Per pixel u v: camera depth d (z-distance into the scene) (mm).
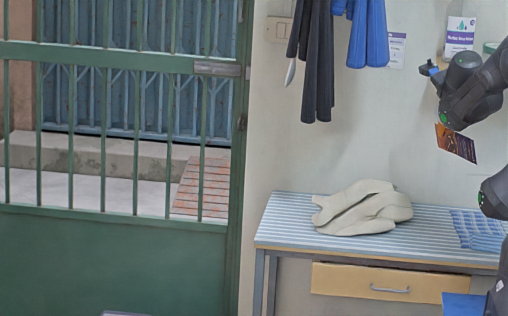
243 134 3519
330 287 2984
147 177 5826
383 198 3100
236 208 3593
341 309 3495
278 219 3107
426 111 3299
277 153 3350
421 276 2968
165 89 6089
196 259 3674
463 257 2953
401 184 3368
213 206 5447
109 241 3664
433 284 2974
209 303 3719
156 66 3471
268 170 3367
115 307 3734
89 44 6039
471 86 2625
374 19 2916
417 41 3238
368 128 3320
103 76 3493
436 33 3230
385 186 3198
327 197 3110
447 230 3141
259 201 3397
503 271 2538
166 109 6129
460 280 2968
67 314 3748
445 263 2959
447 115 2726
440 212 3289
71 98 3517
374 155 3344
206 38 3448
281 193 3331
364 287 2982
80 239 3665
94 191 5593
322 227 3035
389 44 3241
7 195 3620
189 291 3709
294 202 3261
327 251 2958
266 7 3221
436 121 3307
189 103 6128
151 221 3624
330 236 3013
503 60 2385
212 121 6094
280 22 3200
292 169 3364
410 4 3207
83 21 5997
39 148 3569
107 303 3731
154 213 5362
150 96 6112
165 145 6011
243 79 3467
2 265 3702
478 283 3457
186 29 5992
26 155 5809
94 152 5794
